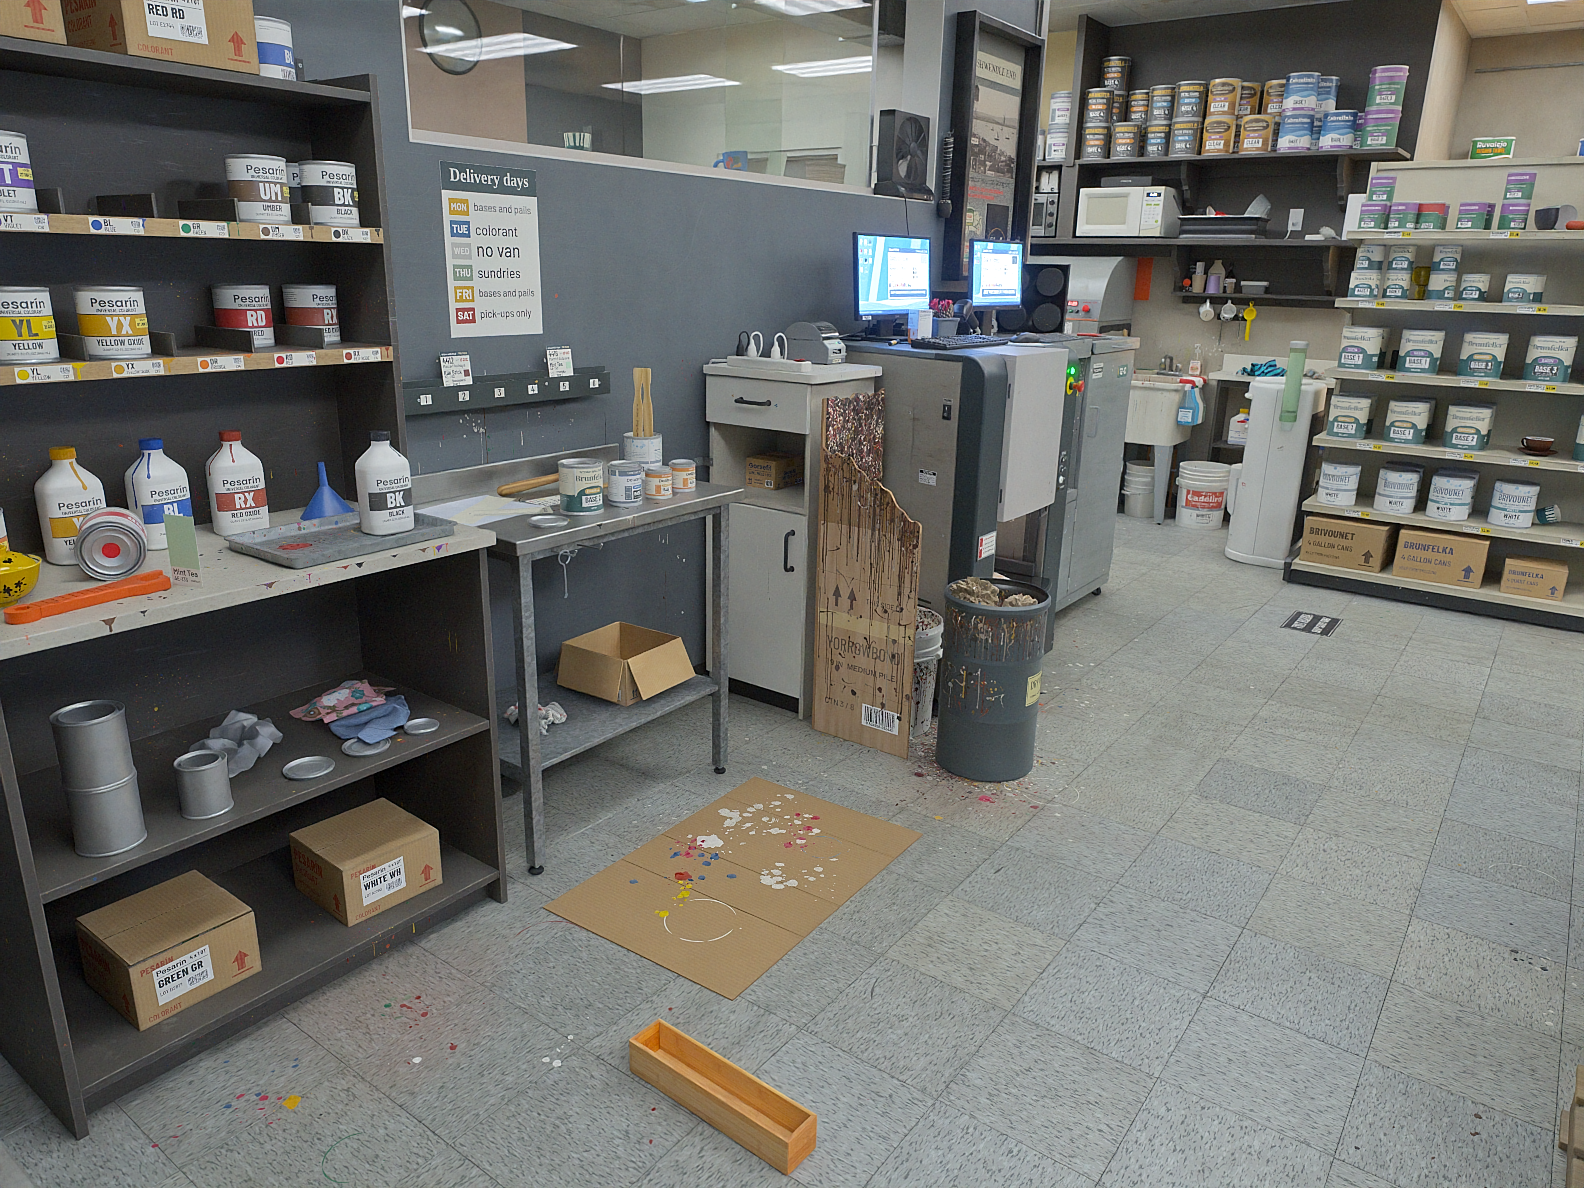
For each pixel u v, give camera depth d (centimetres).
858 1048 208.1
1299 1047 211.0
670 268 330.1
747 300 362.4
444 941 237.9
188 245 215.2
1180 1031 214.7
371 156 219.5
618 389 322.1
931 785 314.6
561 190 291.0
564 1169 178.9
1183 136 606.8
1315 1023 217.9
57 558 194.8
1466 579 484.5
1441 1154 185.9
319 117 227.1
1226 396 657.2
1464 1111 195.6
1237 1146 186.7
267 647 244.8
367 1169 178.1
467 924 244.2
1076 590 471.9
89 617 168.6
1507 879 271.8
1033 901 257.9
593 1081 198.3
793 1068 202.6
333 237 214.4
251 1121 187.4
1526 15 603.4
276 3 222.8
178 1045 194.0
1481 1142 188.7
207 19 188.7
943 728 322.8
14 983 184.4
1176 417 632.2
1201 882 267.5
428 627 244.7
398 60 246.6
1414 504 516.9
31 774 209.3
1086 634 448.6
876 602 324.7
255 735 218.8
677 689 306.8
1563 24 623.9
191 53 187.7
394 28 244.3
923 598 361.2
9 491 198.4
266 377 232.9
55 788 204.1
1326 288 603.8
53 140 193.6
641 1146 184.0
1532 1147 187.8
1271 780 322.4
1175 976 231.5
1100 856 278.4
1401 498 498.6
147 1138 183.3
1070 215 653.6
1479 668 419.3
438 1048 205.7
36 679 207.9
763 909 251.6
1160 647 435.0
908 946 239.8
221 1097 192.6
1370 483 540.1
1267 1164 183.0
